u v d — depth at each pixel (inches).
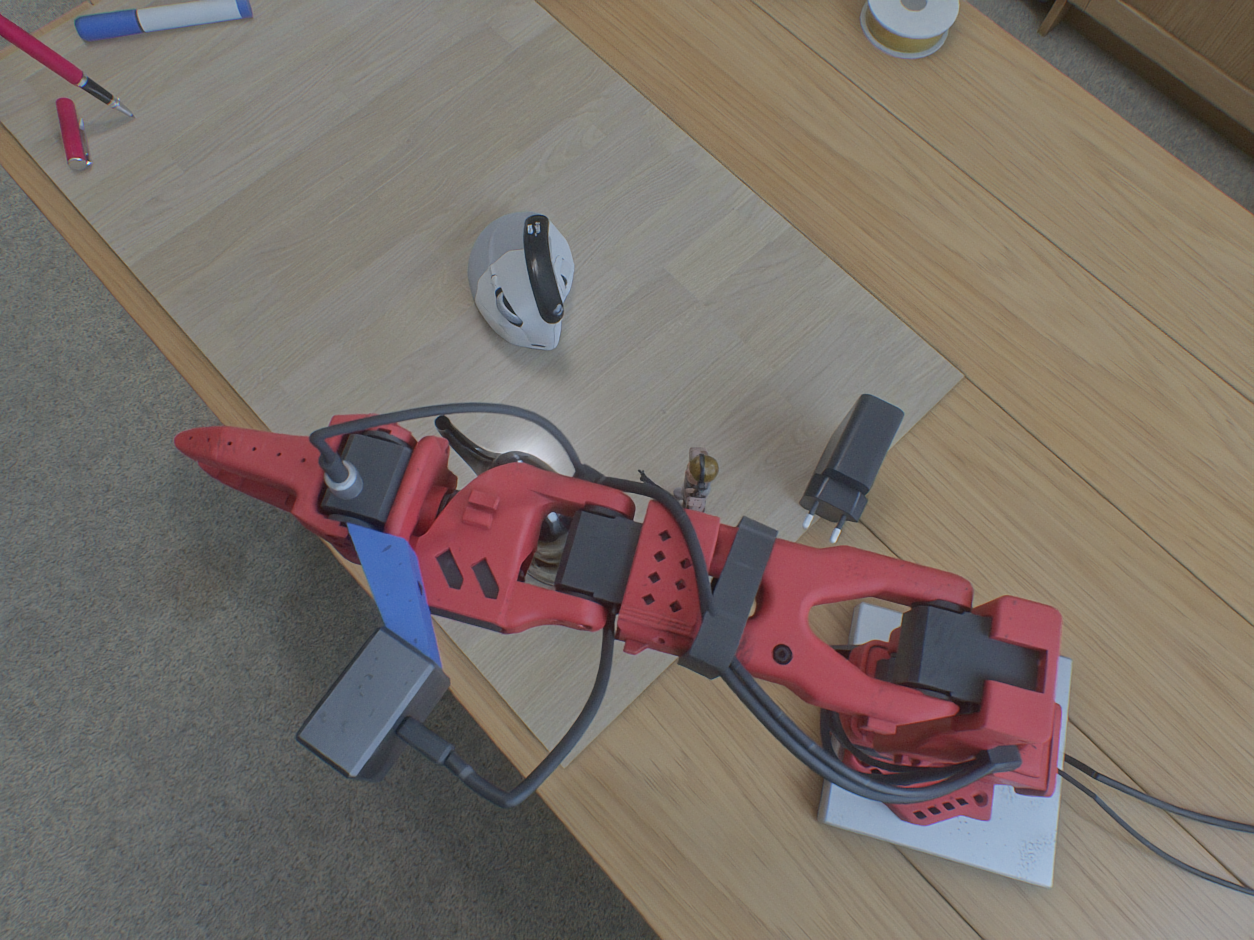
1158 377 25.88
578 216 27.08
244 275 26.11
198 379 25.09
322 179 27.28
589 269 26.47
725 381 25.37
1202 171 64.31
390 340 25.53
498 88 28.60
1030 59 29.70
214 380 25.09
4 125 27.63
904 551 23.95
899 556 23.93
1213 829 21.82
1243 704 22.84
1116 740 22.46
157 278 26.00
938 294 26.62
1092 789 22.05
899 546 23.99
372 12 29.51
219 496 54.38
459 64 28.88
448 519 12.99
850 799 21.17
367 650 11.06
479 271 24.89
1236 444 25.24
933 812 20.76
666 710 22.41
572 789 21.74
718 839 21.45
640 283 26.36
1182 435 25.29
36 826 48.02
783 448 24.73
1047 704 12.45
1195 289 26.90
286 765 49.35
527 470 13.43
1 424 55.57
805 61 29.43
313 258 26.36
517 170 27.58
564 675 22.53
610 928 47.07
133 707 50.17
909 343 25.92
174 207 26.81
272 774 49.18
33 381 56.58
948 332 26.20
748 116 28.63
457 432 21.11
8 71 28.32
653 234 26.93
